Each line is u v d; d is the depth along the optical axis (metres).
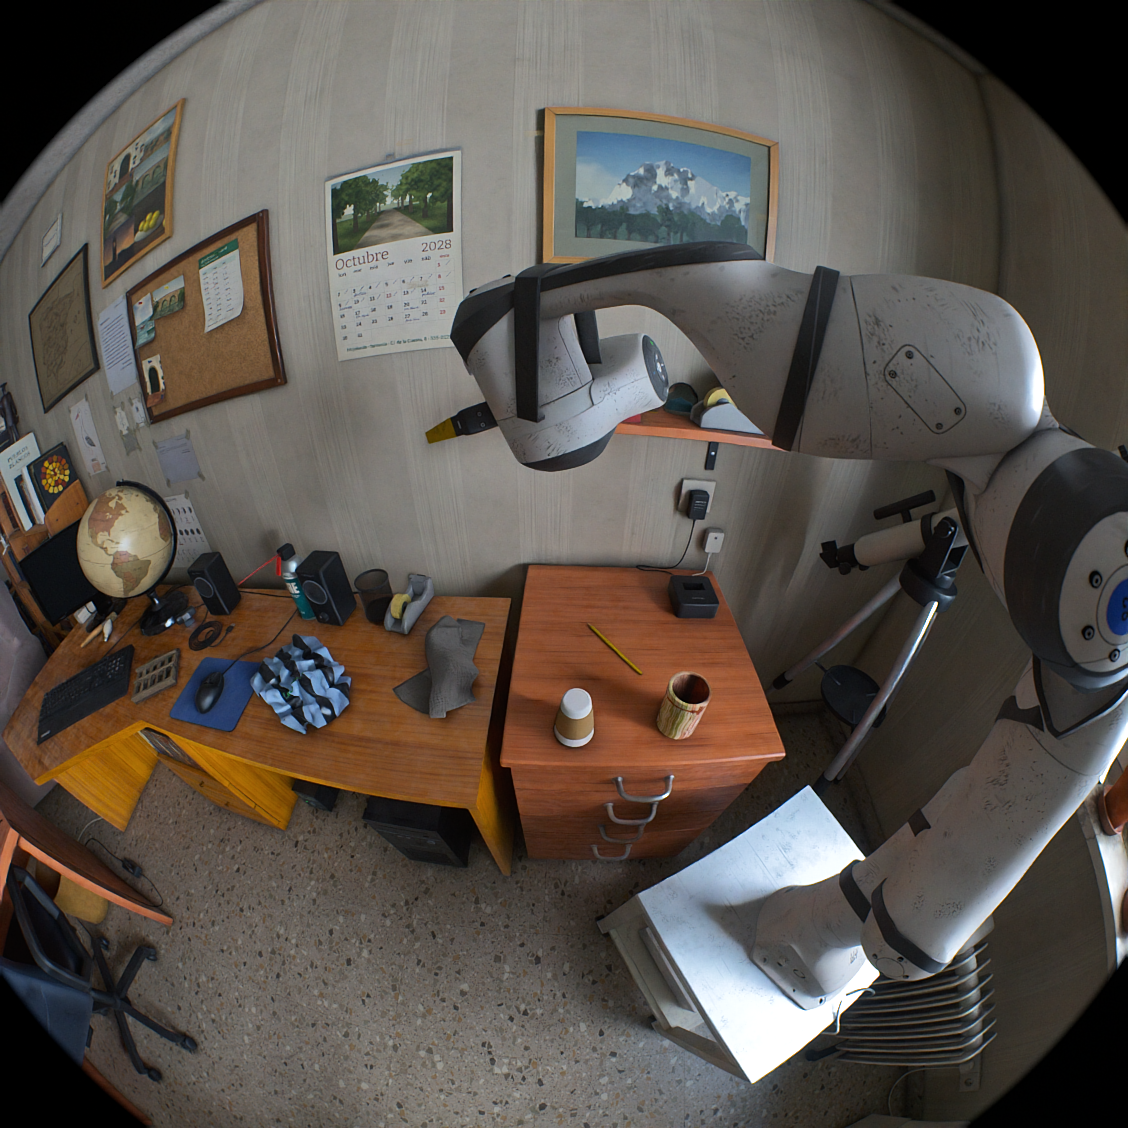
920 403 0.120
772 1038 0.257
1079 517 0.055
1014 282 0.330
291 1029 0.485
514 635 1.216
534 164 0.464
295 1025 0.502
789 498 0.888
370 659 0.776
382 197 0.486
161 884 0.700
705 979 0.358
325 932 0.783
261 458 0.847
